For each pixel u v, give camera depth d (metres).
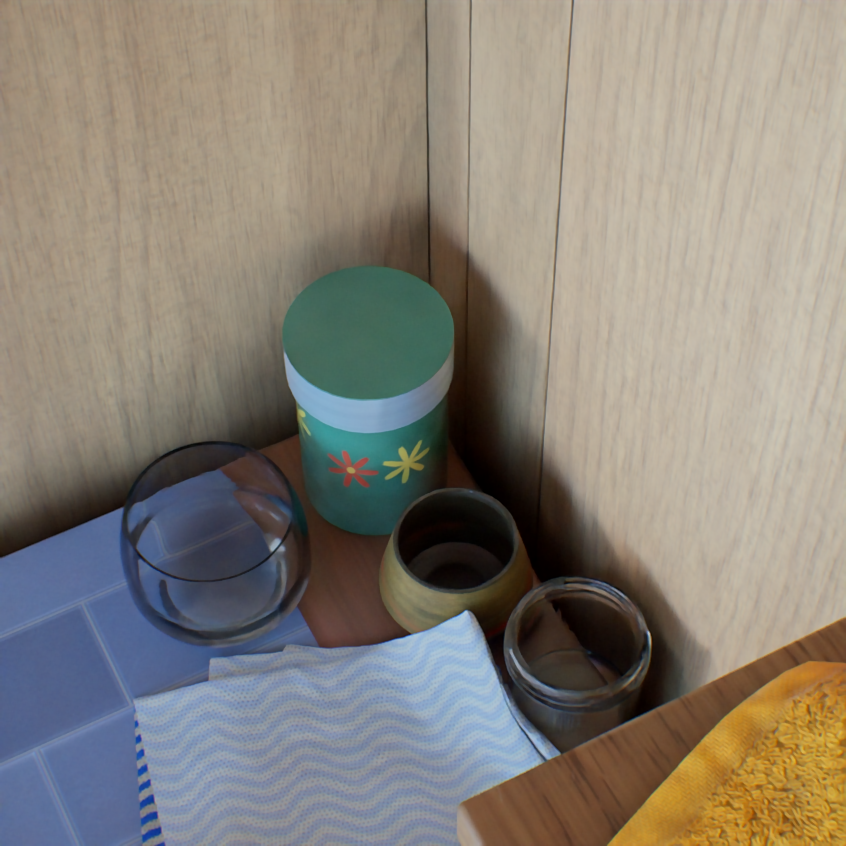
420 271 1.019
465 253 0.960
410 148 0.942
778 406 0.707
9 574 0.982
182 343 0.970
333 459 0.946
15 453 0.971
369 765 0.909
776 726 0.401
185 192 0.890
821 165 0.612
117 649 0.956
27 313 0.900
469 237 0.945
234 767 0.910
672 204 0.722
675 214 0.723
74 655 0.954
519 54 0.800
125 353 0.955
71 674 0.948
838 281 0.631
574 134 0.780
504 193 0.878
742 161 0.659
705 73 0.659
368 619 0.965
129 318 0.937
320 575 0.980
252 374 1.016
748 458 0.748
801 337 0.670
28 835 0.898
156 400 0.994
